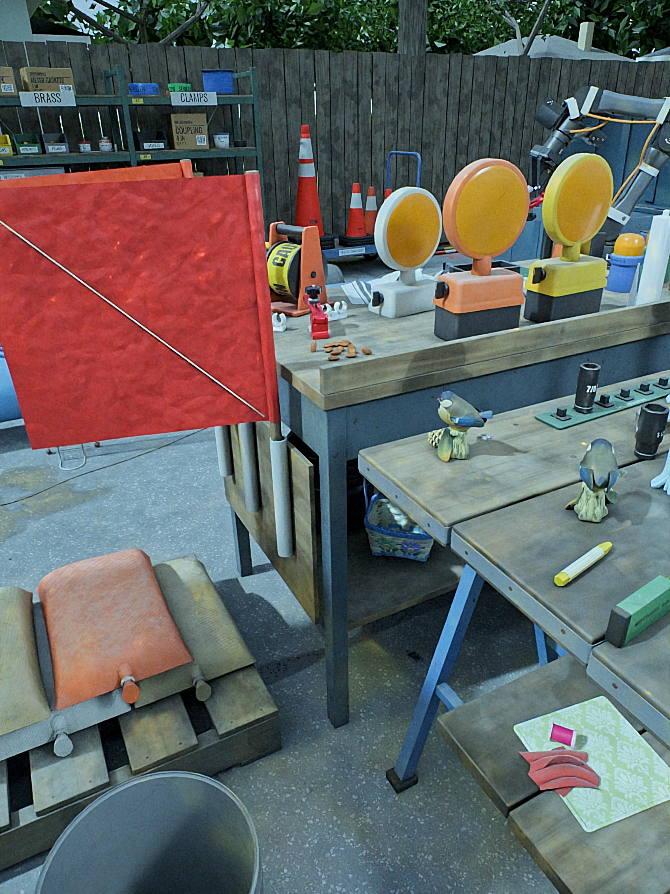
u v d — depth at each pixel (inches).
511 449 41.17
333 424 45.25
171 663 53.99
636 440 39.71
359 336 54.97
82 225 40.49
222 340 45.81
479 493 36.45
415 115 245.00
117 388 45.68
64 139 178.30
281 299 64.60
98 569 61.07
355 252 223.13
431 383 47.44
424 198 57.96
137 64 196.11
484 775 42.07
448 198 48.42
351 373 43.72
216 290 44.13
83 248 41.06
